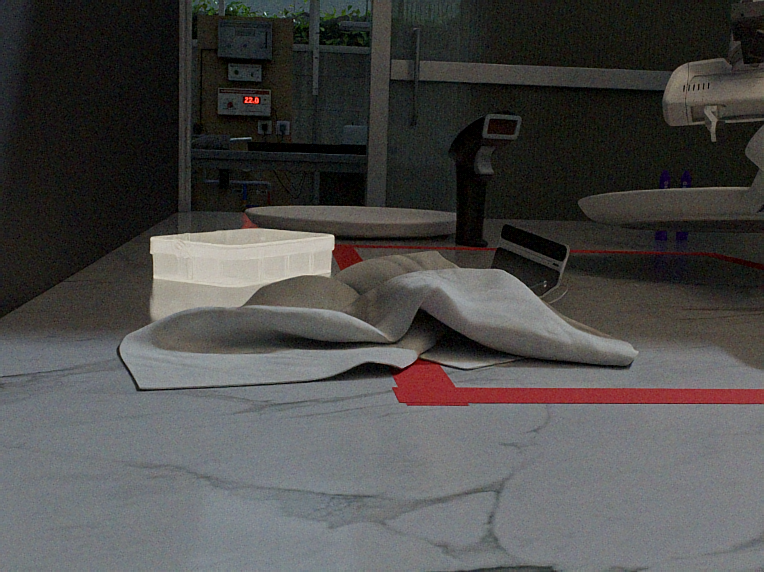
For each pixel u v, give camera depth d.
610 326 0.655
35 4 0.679
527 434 0.393
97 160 0.920
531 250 0.791
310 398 0.439
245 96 5.860
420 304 0.533
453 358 0.529
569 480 0.339
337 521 0.294
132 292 0.735
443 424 0.404
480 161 1.182
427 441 0.379
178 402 0.424
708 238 1.455
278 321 0.534
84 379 0.460
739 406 0.450
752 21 1.085
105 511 0.296
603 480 0.340
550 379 0.492
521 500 0.317
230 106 5.850
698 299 0.800
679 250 1.240
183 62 1.631
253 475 0.333
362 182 6.569
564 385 0.480
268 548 0.272
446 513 0.304
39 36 0.692
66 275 0.794
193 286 0.777
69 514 0.292
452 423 0.406
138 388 0.446
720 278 0.951
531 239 0.791
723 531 0.296
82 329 0.583
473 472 0.344
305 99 6.456
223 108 5.858
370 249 1.120
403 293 0.562
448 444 0.376
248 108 5.871
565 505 0.314
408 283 0.567
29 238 0.674
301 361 0.503
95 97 0.904
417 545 0.278
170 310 0.660
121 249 1.031
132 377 0.467
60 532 0.279
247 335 0.544
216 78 5.884
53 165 0.742
